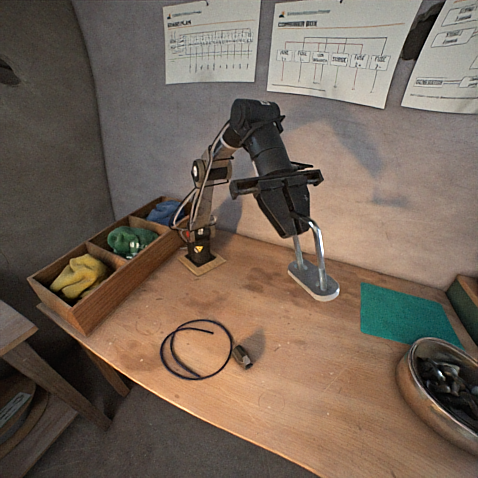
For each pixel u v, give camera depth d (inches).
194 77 30.84
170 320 25.54
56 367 44.43
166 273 32.30
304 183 13.43
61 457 32.95
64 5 31.03
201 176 22.35
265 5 22.98
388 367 20.98
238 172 36.84
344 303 29.31
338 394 18.80
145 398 42.05
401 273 33.81
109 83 36.62
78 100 36.24
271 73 27.00
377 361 21.68
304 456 14.56
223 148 18.47
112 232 29.90
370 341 24.00
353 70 23.16
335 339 24.43
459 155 23.03
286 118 29.82
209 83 30.77
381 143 26.38
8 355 19.11
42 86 30.76
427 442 15.63
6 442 29.20
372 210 31.27
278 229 13.52
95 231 50.42
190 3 25.49
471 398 16.24
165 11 27.02
